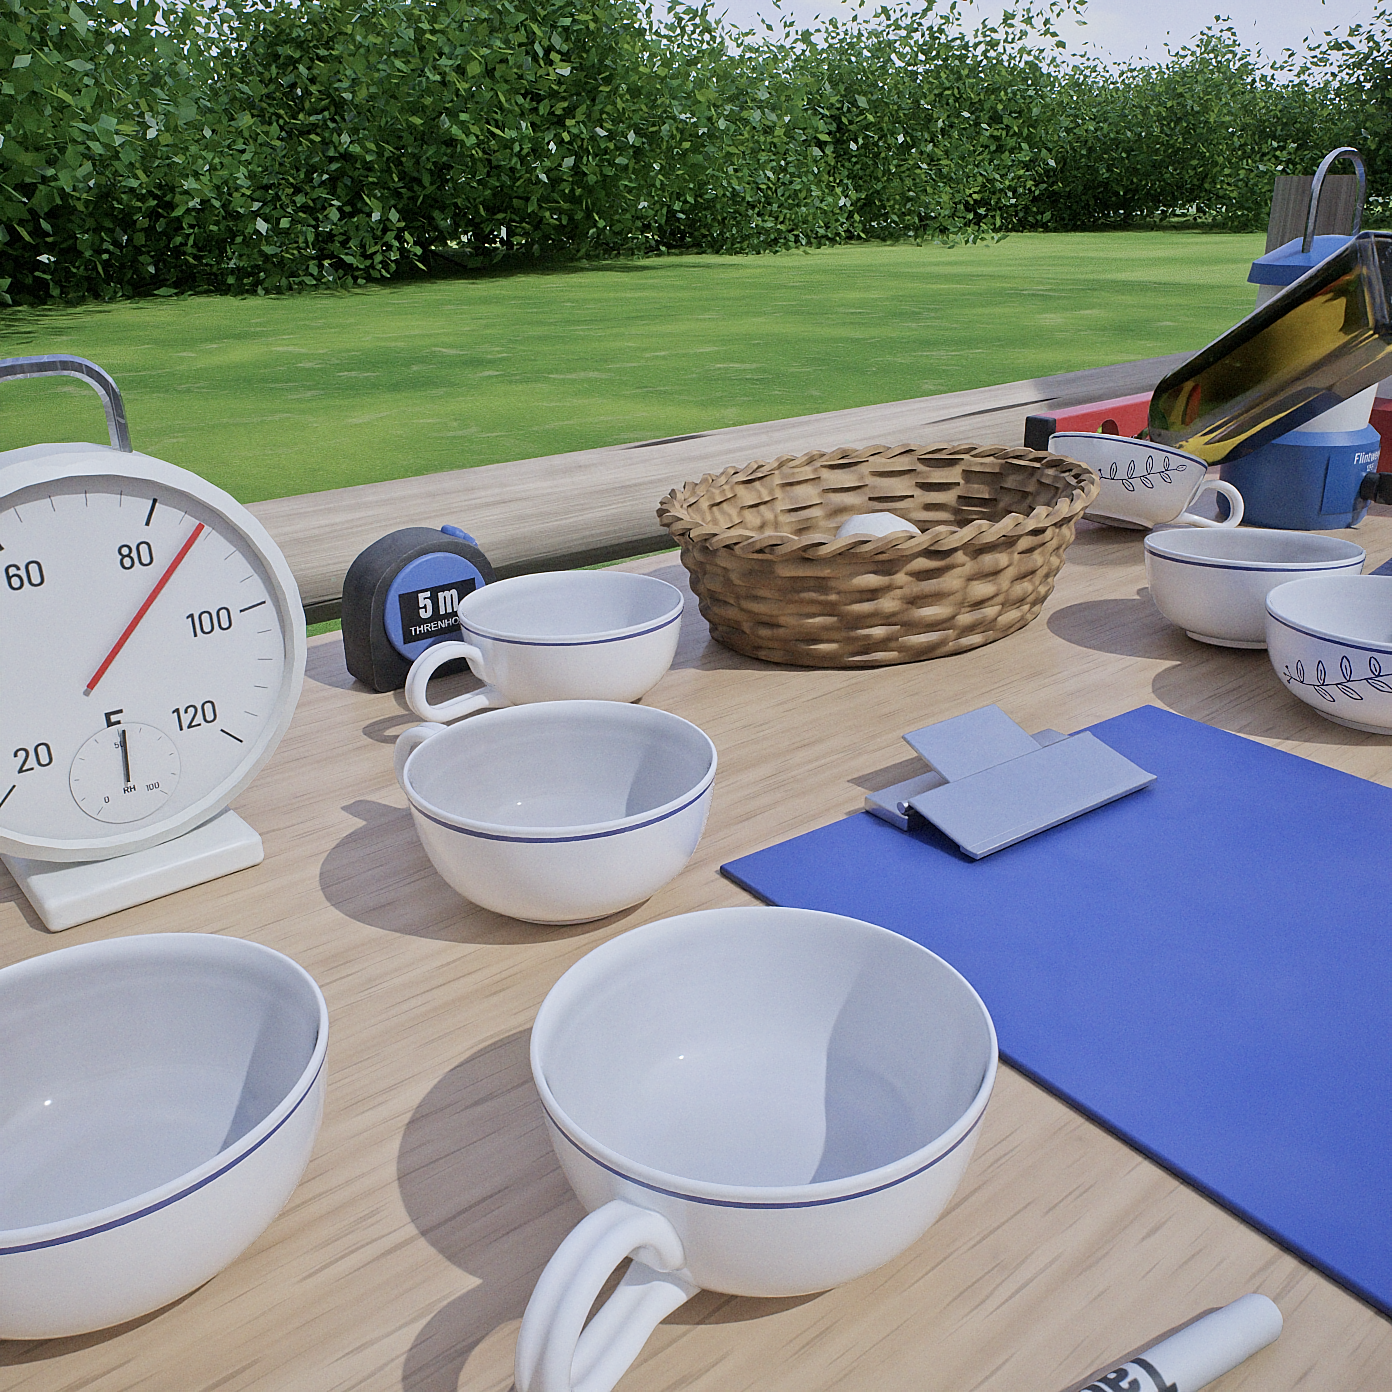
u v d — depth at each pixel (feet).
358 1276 0.882
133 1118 1.000
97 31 39.063
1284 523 2.691
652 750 1.444
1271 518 2.698
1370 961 1.192
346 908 1.338
